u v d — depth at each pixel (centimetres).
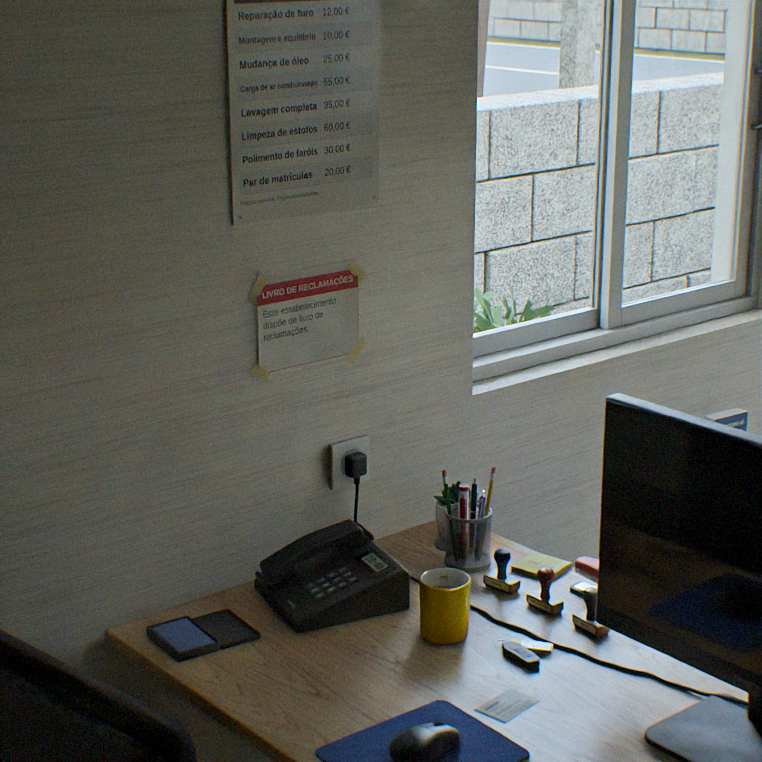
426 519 277.1
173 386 233.7
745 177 328.0
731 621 196.8
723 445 192.2
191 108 224.4
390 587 237.4
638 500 205.6
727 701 210.3
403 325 262.3
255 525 250.8
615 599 212.7
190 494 240.6
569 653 226.1
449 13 253.0
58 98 210.1
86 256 218.6
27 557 223.7
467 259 268.8
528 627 234.4
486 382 285.4
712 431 193.4
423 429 271.3
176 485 238.4
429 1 249.5
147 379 230.3
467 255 268.6
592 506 307.9
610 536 211.1
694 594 200.9
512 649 224.6
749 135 325.5
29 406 218.1
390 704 211.4
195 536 243.2
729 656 198.2
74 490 226.3
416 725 205.1
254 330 241.5
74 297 218.8
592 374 298.4
